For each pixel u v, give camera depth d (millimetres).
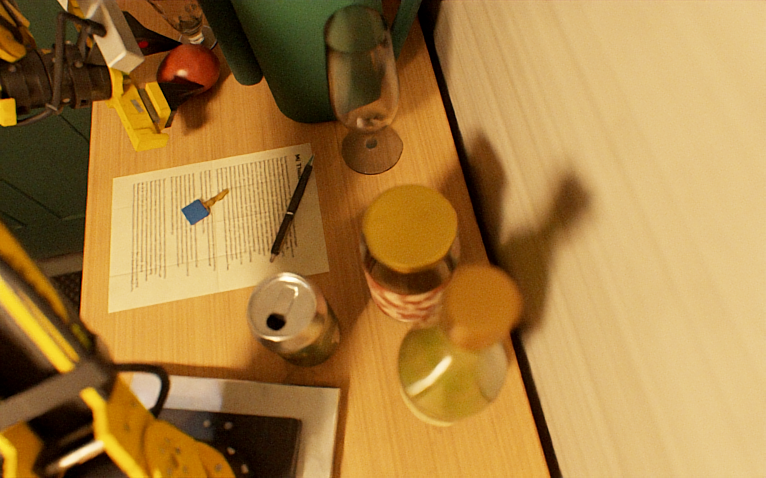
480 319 202
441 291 417
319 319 399
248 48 536
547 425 481
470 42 494
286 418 446
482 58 464
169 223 565
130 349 511
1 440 279
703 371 219
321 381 489
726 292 195
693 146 198
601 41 251
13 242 276
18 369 301
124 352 510
